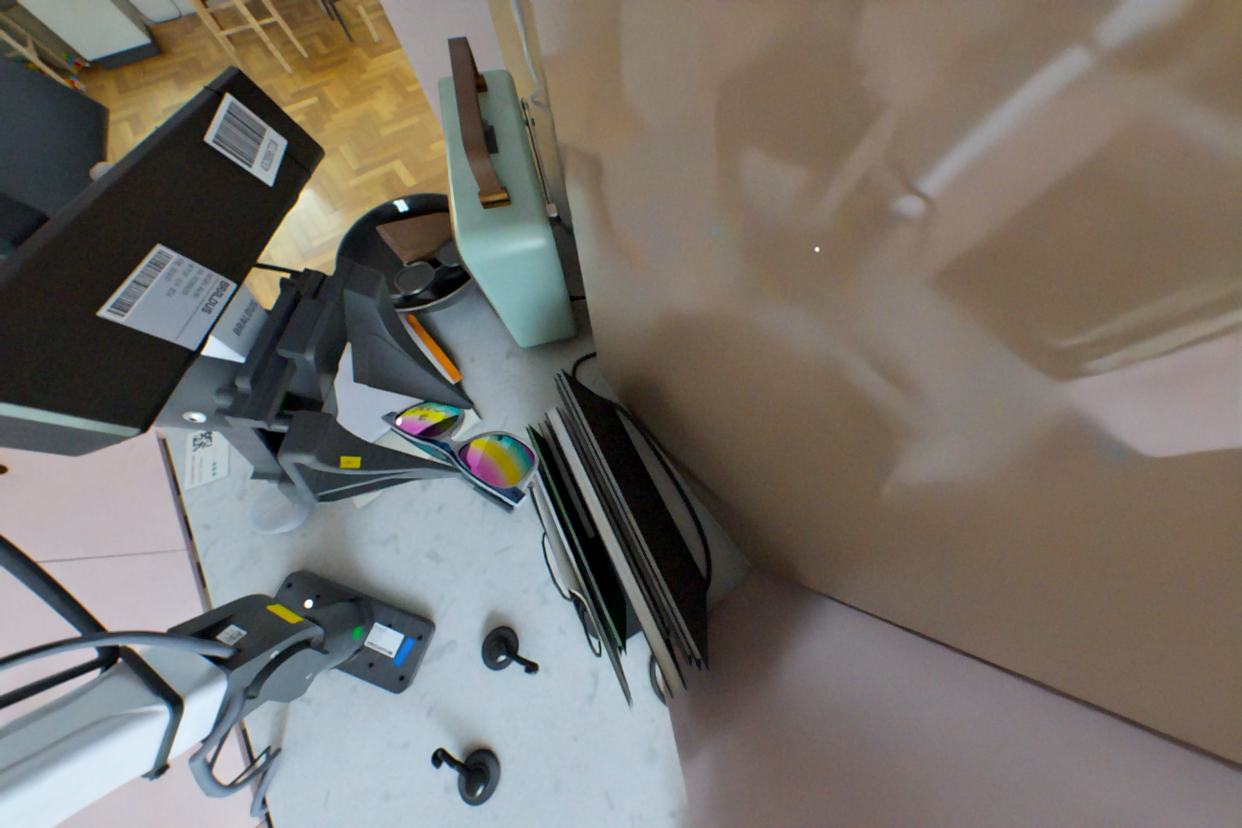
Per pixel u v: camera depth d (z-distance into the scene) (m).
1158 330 0.051
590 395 0.337
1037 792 0.099
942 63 0.053
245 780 0.271
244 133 0.096
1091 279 0.053
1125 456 0.063
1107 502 0.069
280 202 0.102
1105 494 0.069
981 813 0.103
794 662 0.213
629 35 0.098
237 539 0.391
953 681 0.140
